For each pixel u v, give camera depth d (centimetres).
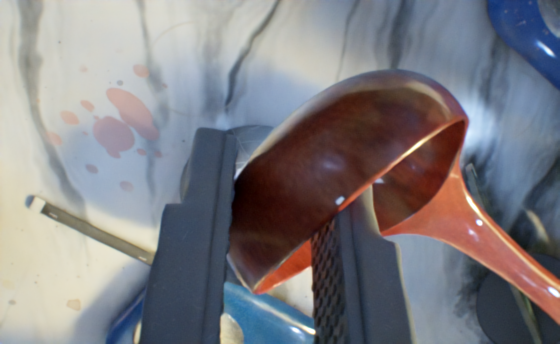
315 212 14.3
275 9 35.7
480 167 43.6
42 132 38.3
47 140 38.7
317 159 14.3
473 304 51.6
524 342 43.0
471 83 39.7
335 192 14.1
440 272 48.9
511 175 44.3
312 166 14.3
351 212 14.4
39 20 34.3
